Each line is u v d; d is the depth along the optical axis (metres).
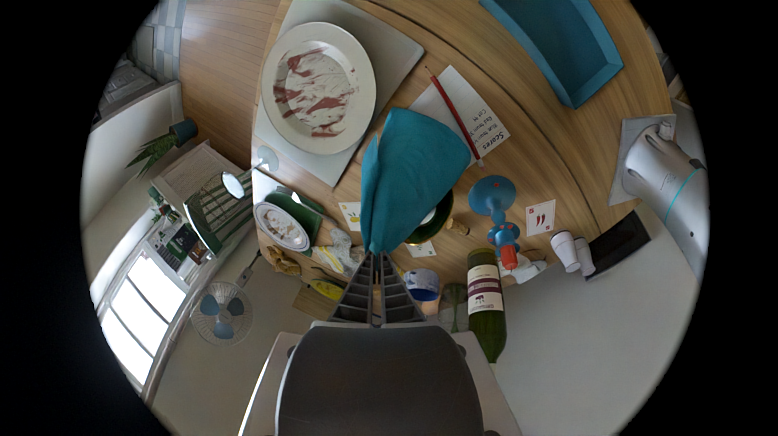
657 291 0.198
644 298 0.242
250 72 0.825
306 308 1.071
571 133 0.194
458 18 0.145
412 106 0.232
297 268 0.678
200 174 1.083
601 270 0.428
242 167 1.430
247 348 0.852
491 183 0.278
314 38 0.168
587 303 0.469
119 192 0.531
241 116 1.063
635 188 0.162
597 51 0.100
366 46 0.185
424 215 0.220
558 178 0.247
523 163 0.251
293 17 0.156
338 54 0.185
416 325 0.070
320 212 0.420
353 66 0.192
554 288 0.655
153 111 0.674
